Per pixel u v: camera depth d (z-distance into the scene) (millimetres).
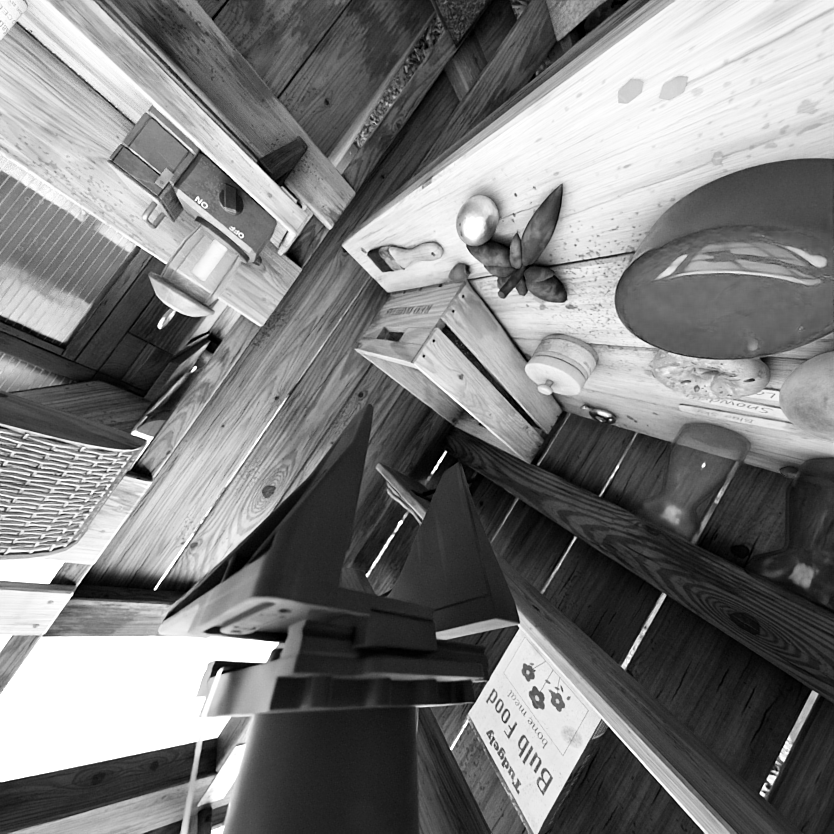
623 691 329
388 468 751
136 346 617
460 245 357
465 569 132
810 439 308
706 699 369
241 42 560
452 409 805
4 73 322
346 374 731
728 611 369
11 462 349
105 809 651
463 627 123
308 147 487
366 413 127
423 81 568
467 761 502
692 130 160
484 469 730
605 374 424
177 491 607
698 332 195
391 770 78
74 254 544
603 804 384
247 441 652
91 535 481
